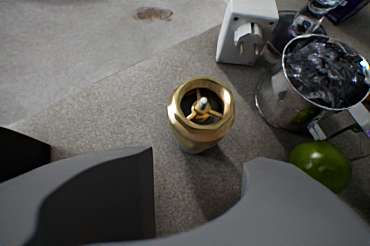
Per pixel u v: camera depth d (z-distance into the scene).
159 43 1.453
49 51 1.387
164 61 0.337
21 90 1.276
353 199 0.276
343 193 0.278
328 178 0.215
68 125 0.291
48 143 0.281
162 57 0.339
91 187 0.063
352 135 0.308
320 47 0.269
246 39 0.265
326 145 0.231
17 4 1.501
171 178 0.273
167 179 0.273
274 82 0.257
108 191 0.072
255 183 0.054
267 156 0.291
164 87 0.320
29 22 1.460
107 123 0.295
